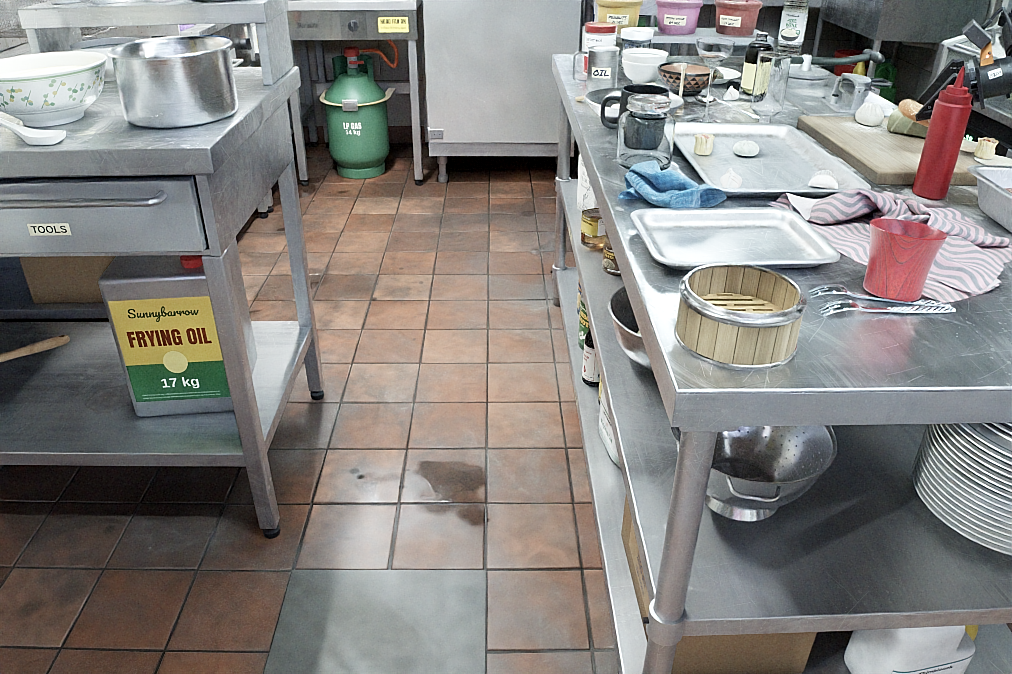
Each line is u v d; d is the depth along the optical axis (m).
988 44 1.235
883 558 1.058
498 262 2.959
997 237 1.054
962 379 0.767
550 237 3.176
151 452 1.572
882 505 1.152
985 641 1.294
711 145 1.402
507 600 1.553
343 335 2.469
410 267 2.914
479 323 2.545
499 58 3.386
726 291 0.871
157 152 1.200
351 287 2.766
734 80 1.998
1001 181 1.184
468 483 1.861
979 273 0.948
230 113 1.355
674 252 1.029
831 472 1.219
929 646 1.111
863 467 1.229
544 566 1.633
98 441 1.600
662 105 1.276
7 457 1.568
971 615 0.983
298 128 3.555
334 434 2.023
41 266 2.075
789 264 0.978
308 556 1.650
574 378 2.013
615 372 1.470
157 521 1.731
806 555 1.064
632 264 0.997
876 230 0.887
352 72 3.613
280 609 1.527
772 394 0.752
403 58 4.091
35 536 1.679
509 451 1.970
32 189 1.253
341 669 1.406
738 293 0.871
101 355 1.898
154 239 1.305
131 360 1.596
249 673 1.395
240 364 1.457
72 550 1.647
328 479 1.867
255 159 1.534
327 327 2.512
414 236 3.174
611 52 1.798
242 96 1.500
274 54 1.598
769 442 1.207
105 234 1.298
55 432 1.624
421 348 2.409
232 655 1.427
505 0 3.263
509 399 2.169
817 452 1.131
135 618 1.495
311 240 3.129
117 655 1.419
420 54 4.083
